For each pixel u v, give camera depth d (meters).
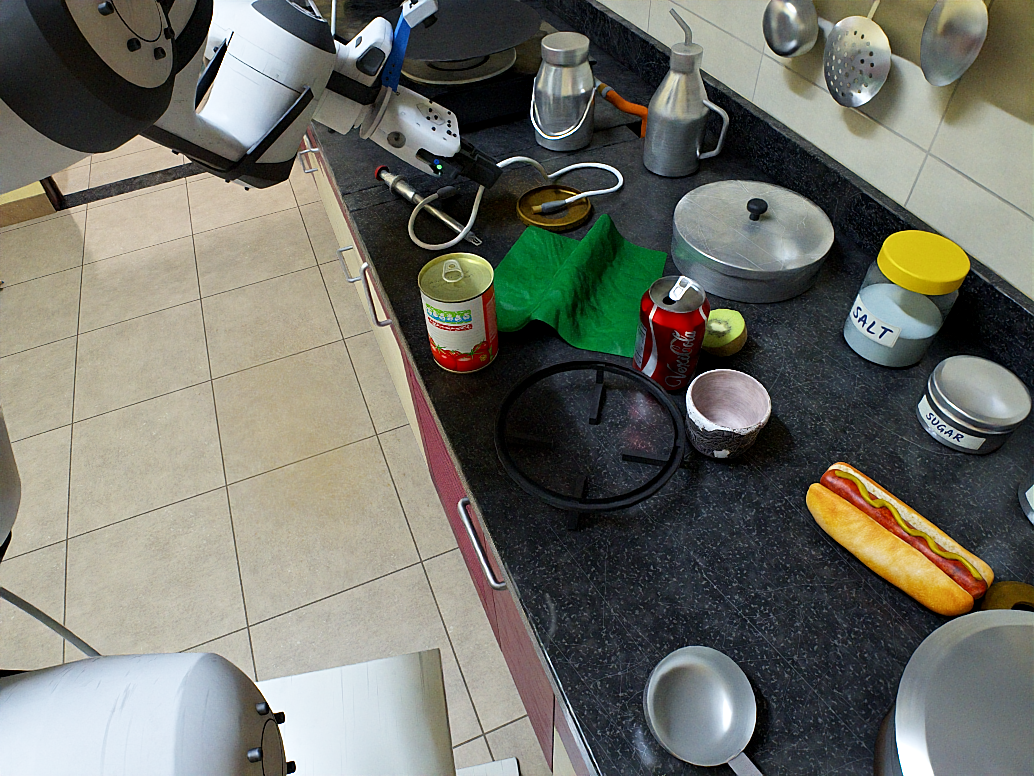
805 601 0.531
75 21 0.245
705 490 0.605
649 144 0.938
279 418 1.812
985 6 0.568
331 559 1.523
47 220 2.546
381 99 0.748
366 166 1.013
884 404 0.661
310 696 0.588
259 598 1.466
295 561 1.523
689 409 0.594
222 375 1.931
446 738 0.561
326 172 1.658
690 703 0.480
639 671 0.501
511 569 0.562
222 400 1.865
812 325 0.741
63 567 1.533
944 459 0.614
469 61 1.045
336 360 1.950
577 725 0.479
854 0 0.736
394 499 1.624
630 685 0.495
